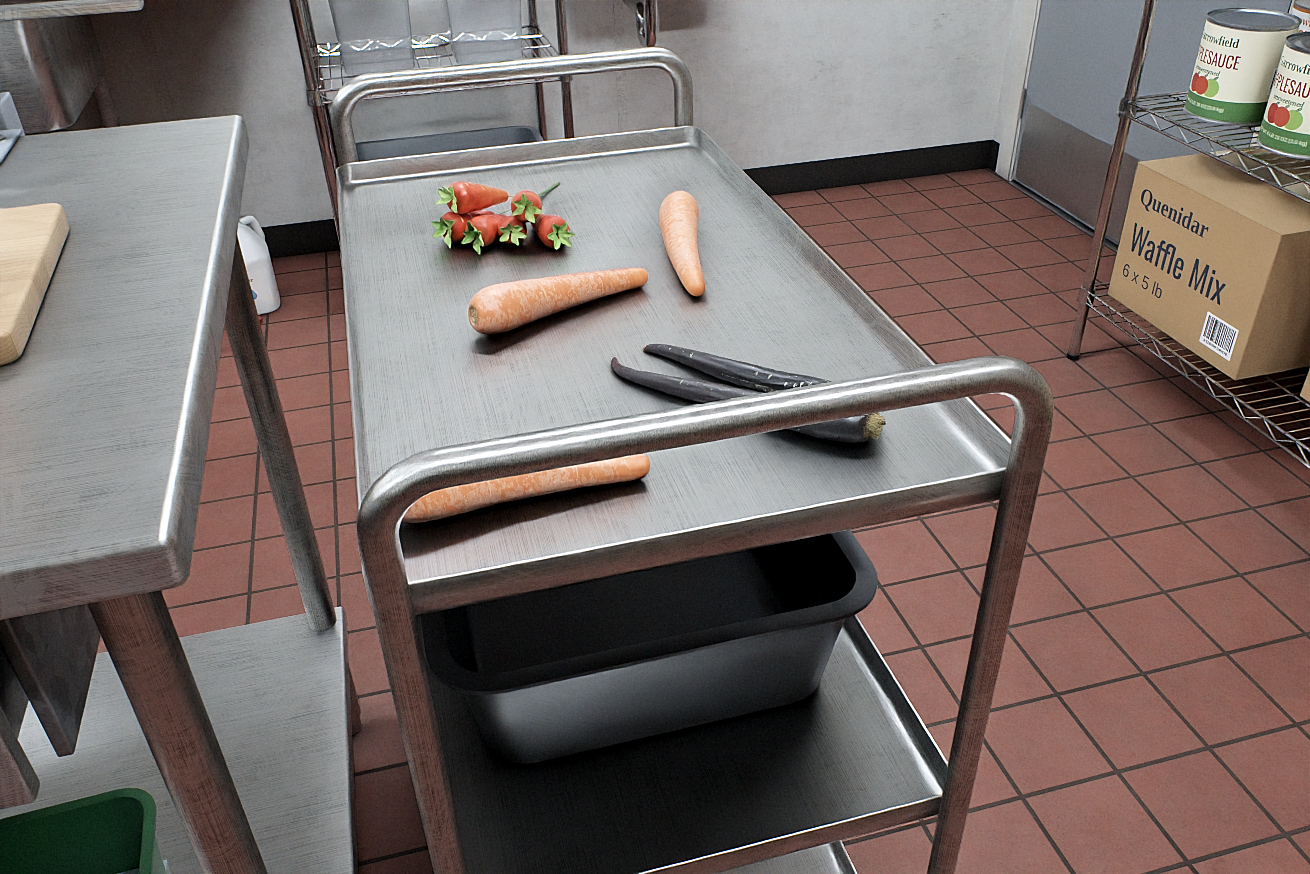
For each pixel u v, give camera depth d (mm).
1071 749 1556
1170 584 1843
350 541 1993
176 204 938
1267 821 1448
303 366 2546
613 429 576
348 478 2161
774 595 1111
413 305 966
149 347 720
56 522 562
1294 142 1846
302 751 1308
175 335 733
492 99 3002
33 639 628
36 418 648
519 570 630
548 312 927
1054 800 1484
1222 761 1532
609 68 1235
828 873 1217
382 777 1543
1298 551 1907
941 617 1789
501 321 892
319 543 1990
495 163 1256
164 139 1089
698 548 659
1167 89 2696
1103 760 1538
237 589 1889
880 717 980
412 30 2850
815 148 3347
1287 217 1945
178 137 1093
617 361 860
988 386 623
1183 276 2130
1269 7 2354
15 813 1242
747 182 1149
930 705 1631
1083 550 1923
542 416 806
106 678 1417
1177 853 1411
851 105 3301
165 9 2671
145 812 1036
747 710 976
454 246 1073
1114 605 1803
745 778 927
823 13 3122
